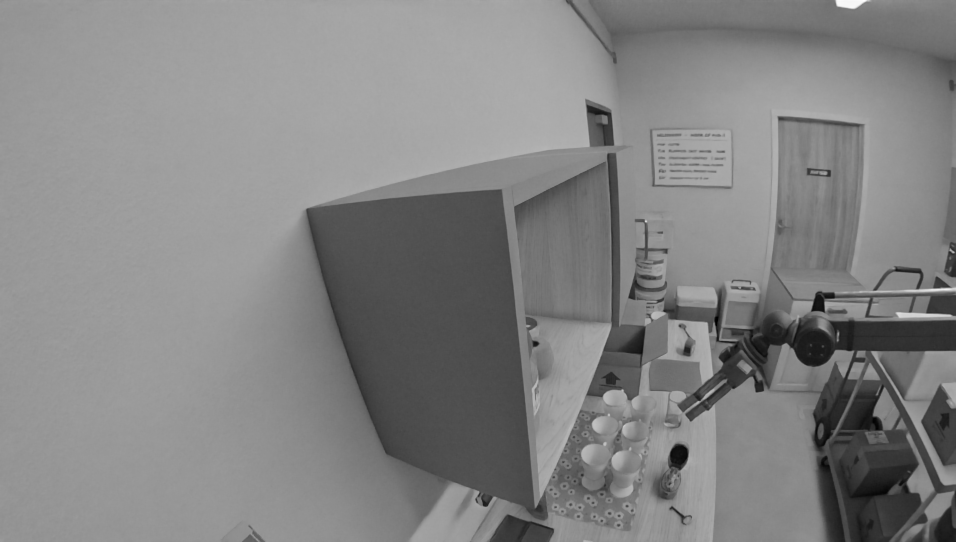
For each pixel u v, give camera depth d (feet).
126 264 0.691
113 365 0.642
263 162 1.094
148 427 0.720
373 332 1.340
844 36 5.070
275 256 1.178
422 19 1.763
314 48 1.196
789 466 4.837
